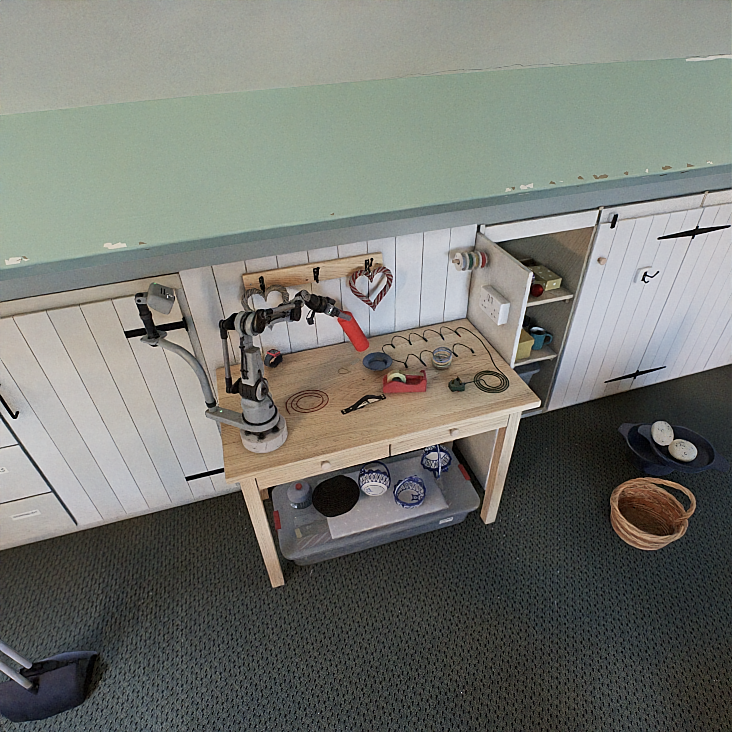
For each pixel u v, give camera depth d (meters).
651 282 2.180
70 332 1.528
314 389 1.655
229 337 1.724
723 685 1.529
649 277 2.156
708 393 2.645
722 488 2.140
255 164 0.482
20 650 1.702
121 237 0.460
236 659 1.658
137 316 1.562
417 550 1.964
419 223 1.490
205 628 1.746
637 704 1.501
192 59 0.404
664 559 1.885
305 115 0.490
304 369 1.747
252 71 0.441
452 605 1.779
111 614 1.798
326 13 0.376
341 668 1.624
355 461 1.543
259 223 0.488
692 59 0.588
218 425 1.966
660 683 1.544
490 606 1.770
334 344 1.878
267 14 0.364
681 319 2.409
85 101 0.436
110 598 1.848
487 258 1.718
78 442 1.790
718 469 2.026
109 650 1.694
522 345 2.250
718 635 1.651
